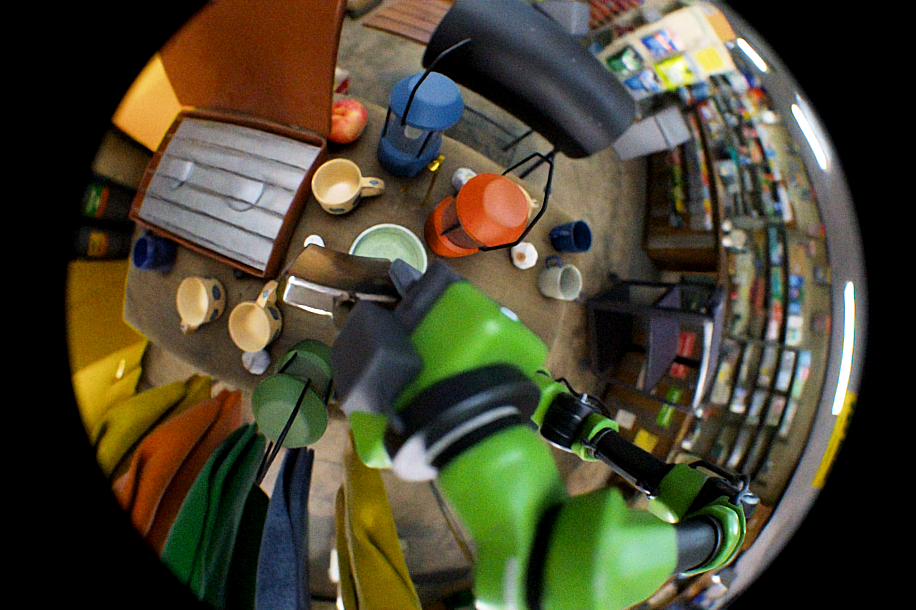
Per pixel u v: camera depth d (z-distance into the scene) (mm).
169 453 124
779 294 1307
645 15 439
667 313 1026
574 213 1672
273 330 322
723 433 1667
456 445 72
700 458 1730
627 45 670
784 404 934
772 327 1319
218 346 318
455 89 244
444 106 246
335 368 85
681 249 1757
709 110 1251
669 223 1870
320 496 1109
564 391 361
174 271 250
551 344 653
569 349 1792
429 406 69
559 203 1600
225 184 258
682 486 109
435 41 381
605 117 513
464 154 490
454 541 1630
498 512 51
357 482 363
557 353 1740
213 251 291
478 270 537
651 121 1308
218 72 104
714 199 1370
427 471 85
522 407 90
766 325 1475
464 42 160
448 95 241
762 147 1191
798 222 942
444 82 235
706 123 1476
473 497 58
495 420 79
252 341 327
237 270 296
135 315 185
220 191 256
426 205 473
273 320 324
